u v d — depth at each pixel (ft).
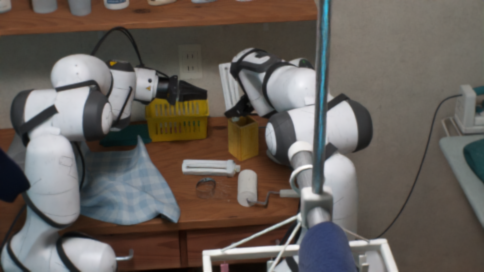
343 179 5.297
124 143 8.243
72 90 5.865
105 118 5.787
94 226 7.168
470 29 8.423
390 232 9.709
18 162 7.582
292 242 7.489
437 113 8.912
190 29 8.183
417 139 9.064
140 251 7.407
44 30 7.239
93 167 7.920
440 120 8.961
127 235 7.303
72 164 5.723
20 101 5.813
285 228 7.400
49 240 5.953
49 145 5.612
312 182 3.537
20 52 8.168
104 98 5.849
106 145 8.238
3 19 7.374
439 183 9.396
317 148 3.432
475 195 7.562
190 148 8.193
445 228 9.742
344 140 5.448
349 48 8.427
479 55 8.586
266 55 6.329
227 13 7.396
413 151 9.142
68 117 5.731
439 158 9.218
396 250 9.858
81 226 7.168
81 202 7.304
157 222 7.199
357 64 8.529
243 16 7.334
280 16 7.345
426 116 8.920
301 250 3.423
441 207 9.576
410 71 8.620
